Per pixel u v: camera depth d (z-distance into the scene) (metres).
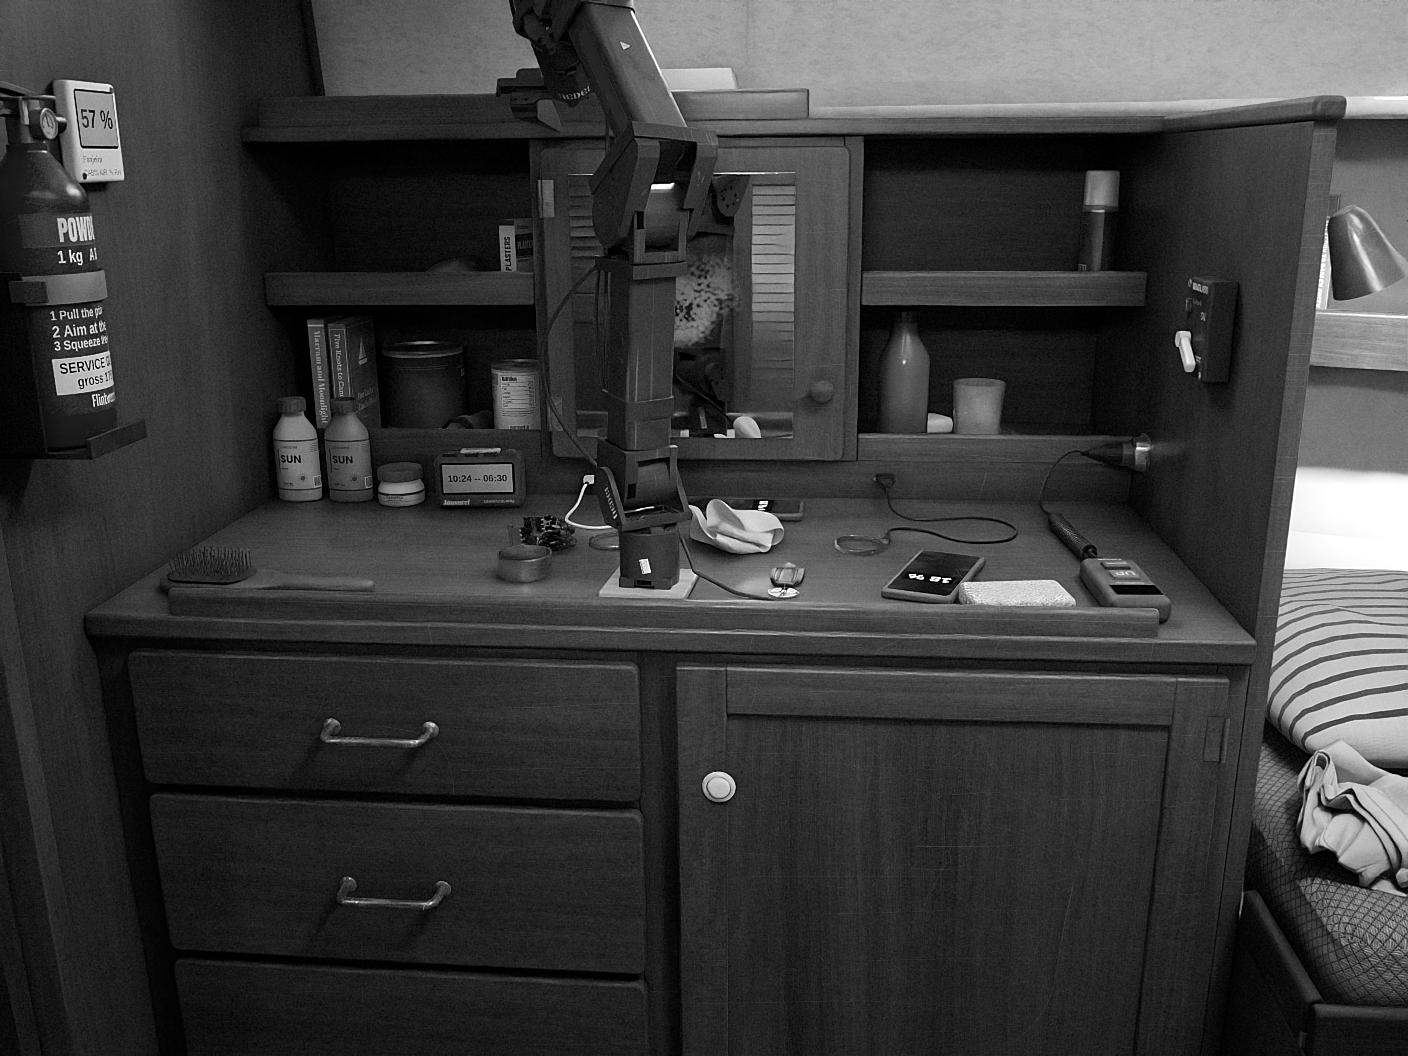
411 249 1.868
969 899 1.240
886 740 1.200
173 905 1.316
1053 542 1.444
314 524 1.543
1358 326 1.536
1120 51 1.467
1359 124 1.663
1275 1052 1.128
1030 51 1.497
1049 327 1.818
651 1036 1.332
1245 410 1.186
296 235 1.739
